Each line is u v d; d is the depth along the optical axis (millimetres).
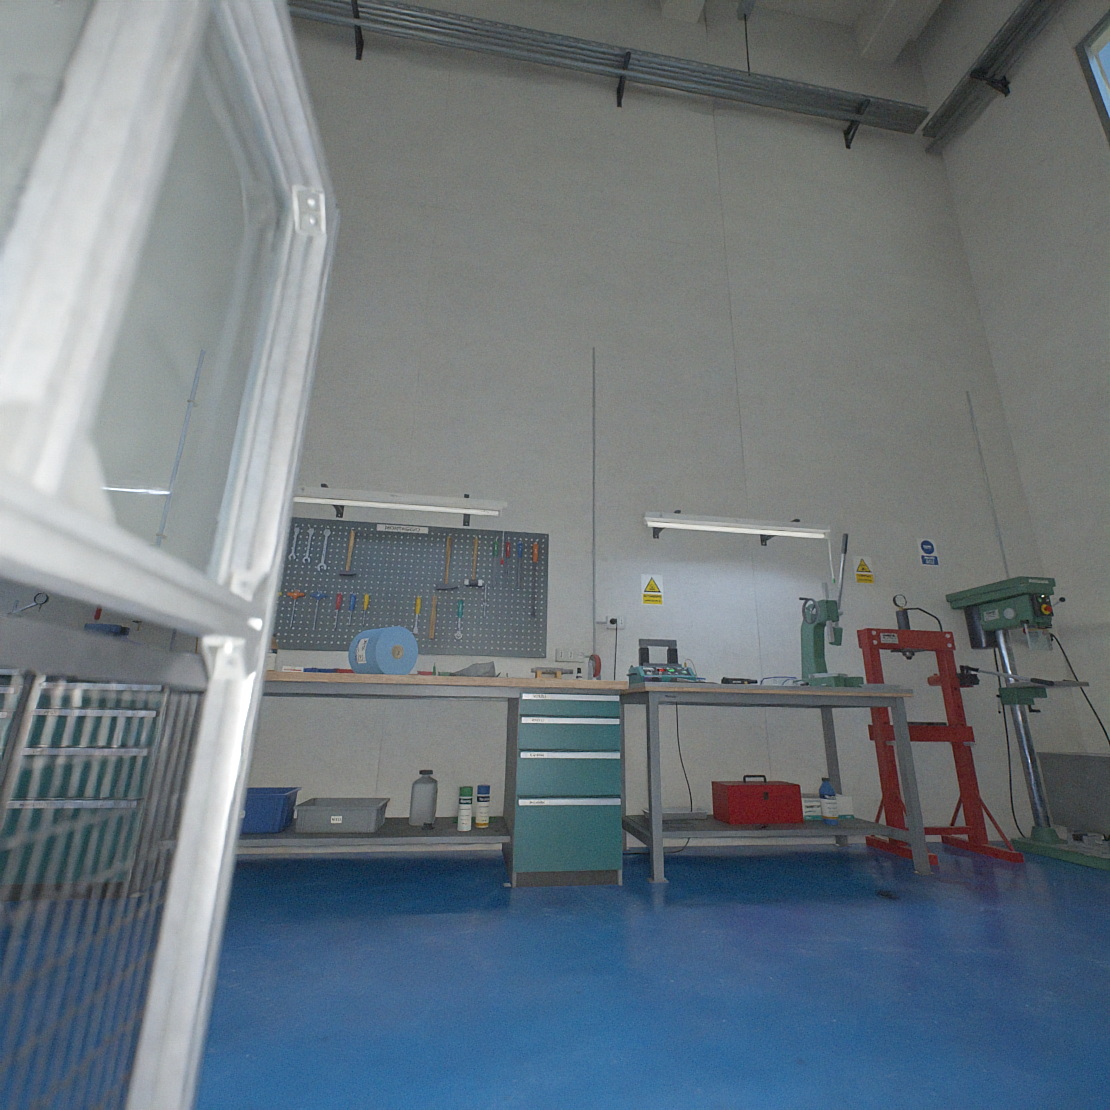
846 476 4281
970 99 5012
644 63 4864
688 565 3864
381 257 4179
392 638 2846
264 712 3191
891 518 4237
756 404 4339
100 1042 1270
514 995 1516
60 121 374
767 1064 1230
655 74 4946
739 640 3767
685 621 3745
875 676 3486
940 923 2120
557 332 4237
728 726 3590
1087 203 4162
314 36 4692
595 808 2594
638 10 5443
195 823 611
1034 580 3543
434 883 2517
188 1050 557
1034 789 3463
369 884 2486
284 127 734
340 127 4464
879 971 1701
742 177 5018
